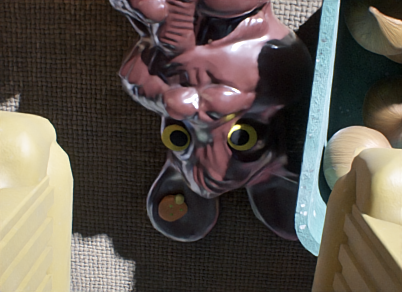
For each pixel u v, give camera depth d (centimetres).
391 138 29.0
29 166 9.7
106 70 31.6
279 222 32.8
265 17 26.7
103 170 33.8
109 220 35.0
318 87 24.5
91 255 36.0
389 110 28.6
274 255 35.4
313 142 25.4
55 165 10.4
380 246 9.2
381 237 9.3
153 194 32.4
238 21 25.9
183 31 25.1
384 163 10.0
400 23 24.5
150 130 32.8
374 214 9.9
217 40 25.9
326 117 27.6
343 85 31.0
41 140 10.0
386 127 28.8
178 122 28.4
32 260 9.6
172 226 33.7
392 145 29.4
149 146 33.1
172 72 26.6
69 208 10.8
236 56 26.1
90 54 31.3
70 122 32.8
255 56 26.1
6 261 8.5
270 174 31.2
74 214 35.0
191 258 35.7
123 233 35.3
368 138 27.8
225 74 26.2
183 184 32.2
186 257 35.7
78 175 34.0
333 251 10.7
